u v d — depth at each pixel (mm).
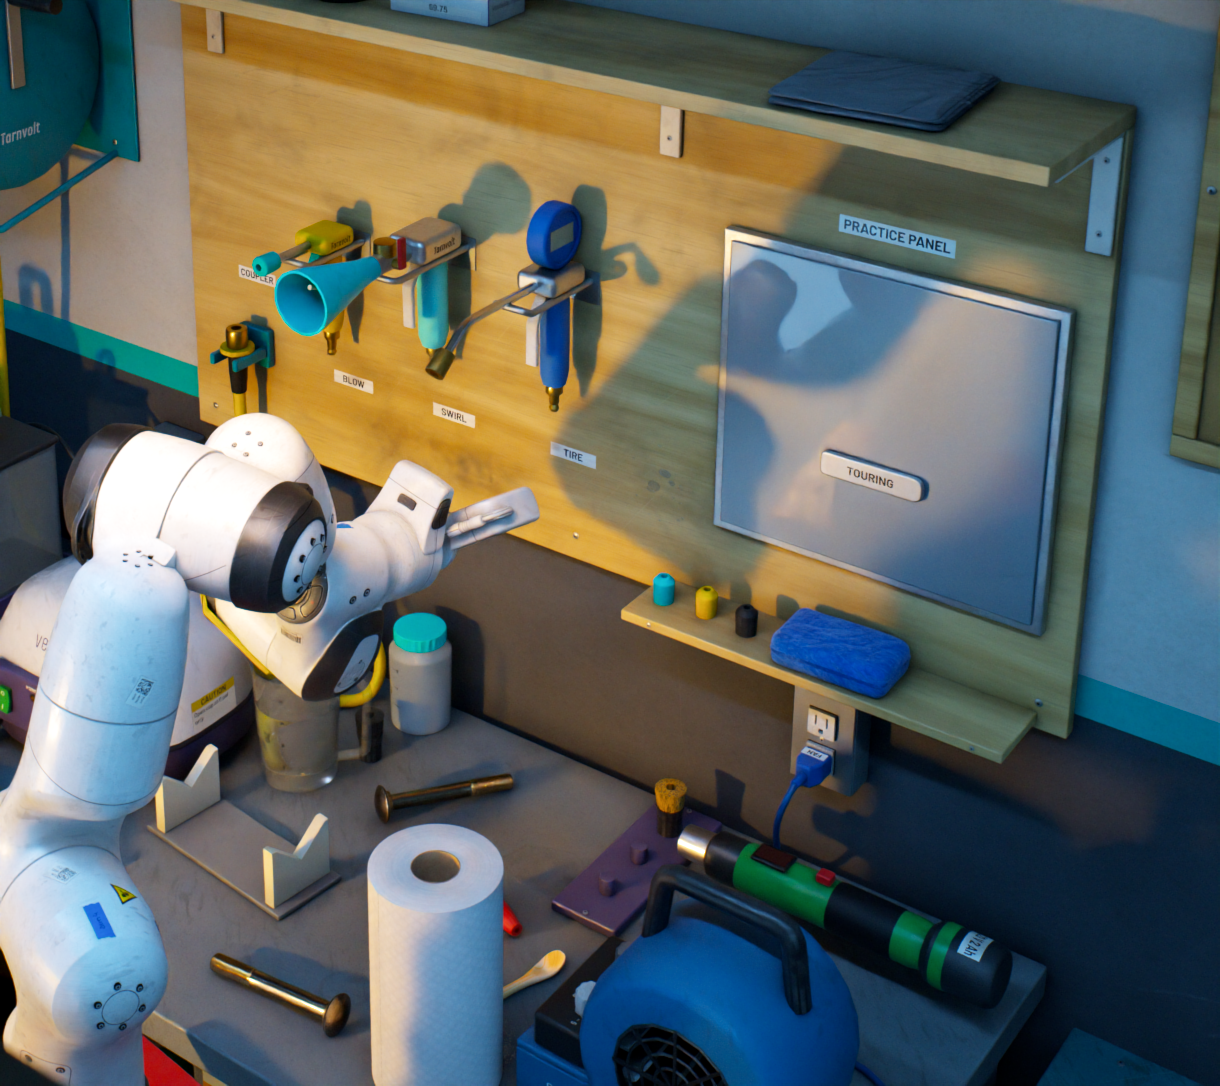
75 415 2857
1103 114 1798
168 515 1621
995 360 1932
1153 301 1860
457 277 2337
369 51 2330
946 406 1977
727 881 2116
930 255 1965
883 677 2031
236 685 2392
